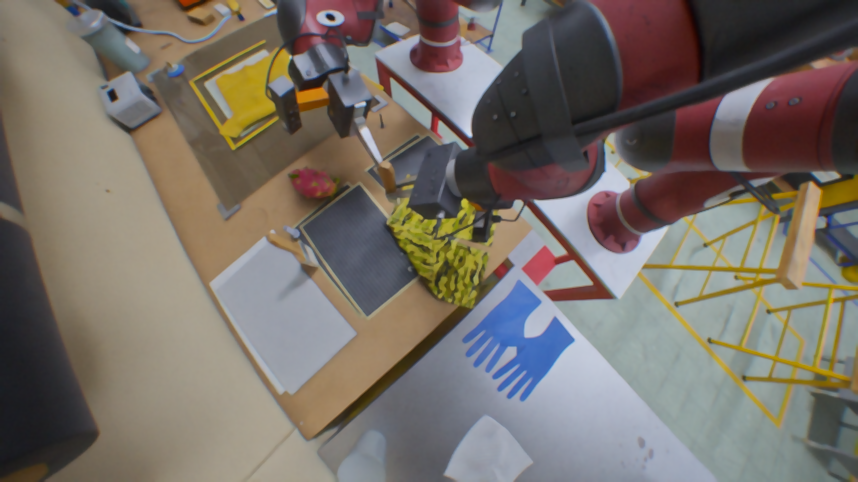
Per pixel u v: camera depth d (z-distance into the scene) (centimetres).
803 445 124.5
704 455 120.5
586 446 45.8
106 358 24.8
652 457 45.4
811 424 129.0
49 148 35.2
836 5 5.2
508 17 233.4
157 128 61.9
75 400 13.1
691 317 147.4
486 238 39.1
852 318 157.4
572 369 50.7
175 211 54.7
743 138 19.7
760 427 126.9
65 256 27.8
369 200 59.2
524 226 60.2
